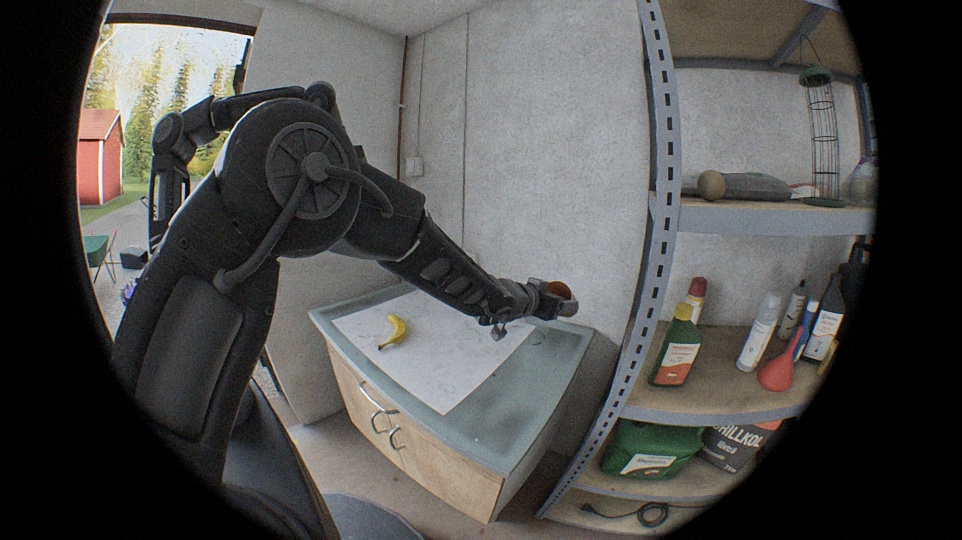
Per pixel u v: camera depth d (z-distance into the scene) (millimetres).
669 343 337
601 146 732
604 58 708
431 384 495
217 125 316
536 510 395
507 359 603
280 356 761
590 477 327
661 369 334
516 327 769
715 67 480
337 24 974
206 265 67
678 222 302
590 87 745
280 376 733
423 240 216
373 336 674
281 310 810
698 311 460
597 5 699
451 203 1106
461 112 1069
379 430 598
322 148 128
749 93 421
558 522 304
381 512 291
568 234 799
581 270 767
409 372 533
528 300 389
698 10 323
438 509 421
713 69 490
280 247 102
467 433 347
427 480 460
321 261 989
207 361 55
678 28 414
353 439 758
